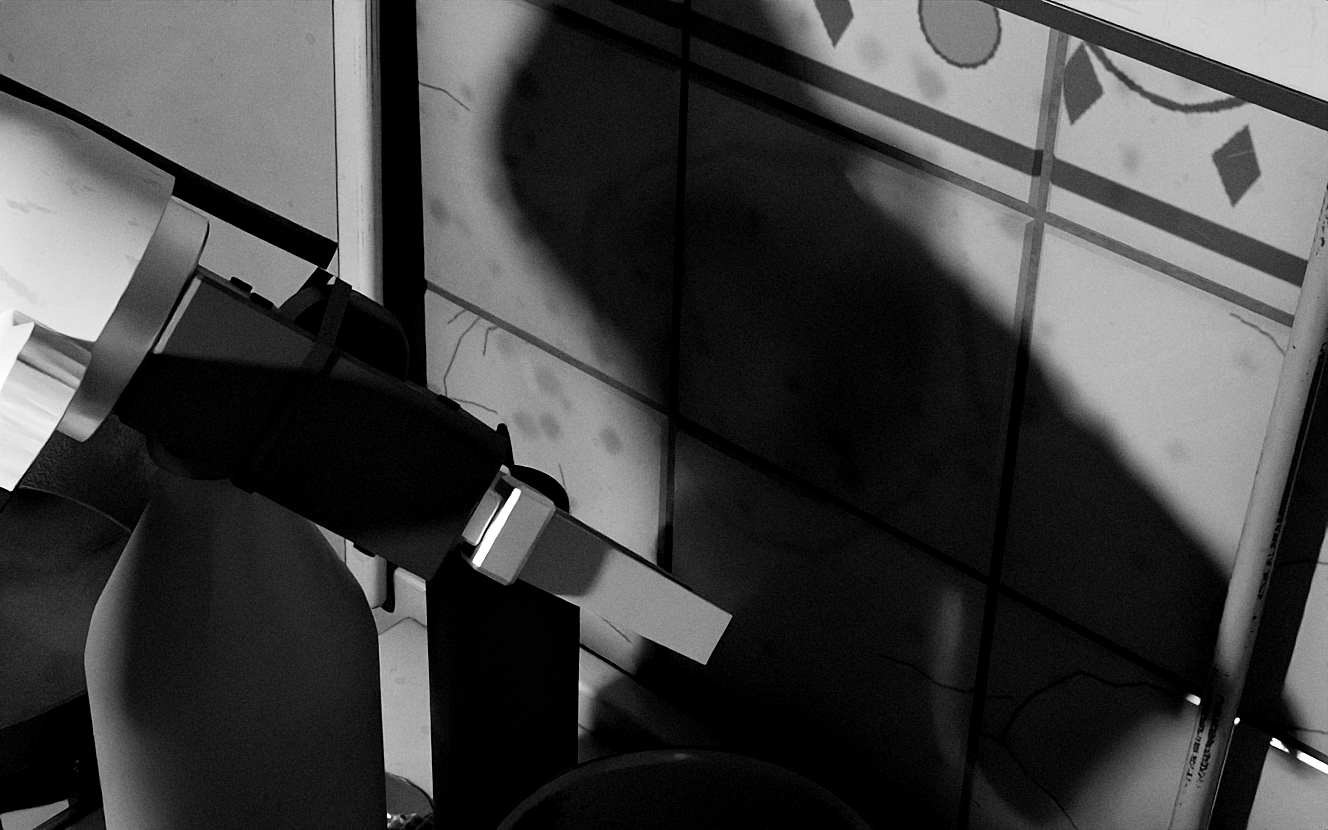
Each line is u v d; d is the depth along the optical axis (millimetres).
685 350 929
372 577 1076
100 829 975
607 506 1002
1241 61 326
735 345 909
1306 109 322
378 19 940
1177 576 809
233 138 1017
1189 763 810
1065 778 885
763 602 960
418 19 956
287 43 968
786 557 939
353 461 606
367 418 606
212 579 742
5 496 556
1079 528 830
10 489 556
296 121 984
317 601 761
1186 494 792
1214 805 841
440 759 917
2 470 552
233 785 762
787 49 830
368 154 966
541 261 967
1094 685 856
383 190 1017
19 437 544
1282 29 320
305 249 647
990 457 844
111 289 583
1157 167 747
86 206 585
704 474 952
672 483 970
